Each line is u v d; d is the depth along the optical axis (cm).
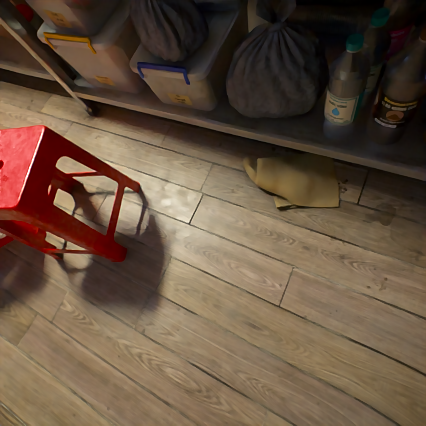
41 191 78.0
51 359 102.5
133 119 135.2
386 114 71.2
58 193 130.5
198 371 88.7
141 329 98.1
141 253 108.6
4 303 116.5
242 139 115.6
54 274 115.3
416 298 80.9
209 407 84.4
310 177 98.0
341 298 85.9
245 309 91.8
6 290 118.9
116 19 94.1
